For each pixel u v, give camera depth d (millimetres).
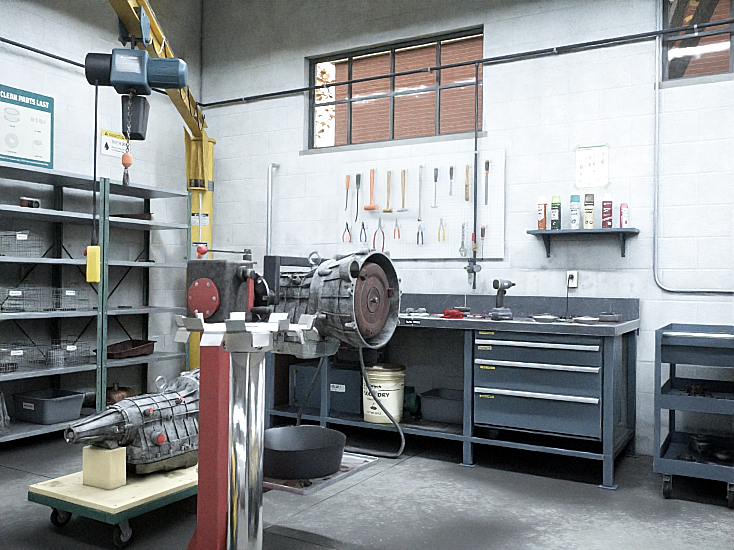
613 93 4524
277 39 5953
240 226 6134
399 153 5328
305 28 5801
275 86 5955
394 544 2849
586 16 4620
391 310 2774
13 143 4783
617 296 4494
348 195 5531
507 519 3168
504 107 4903
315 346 2649
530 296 4763
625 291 4469
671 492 3613
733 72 4241
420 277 5221
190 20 6275
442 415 4469
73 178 4634
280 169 5915
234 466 877
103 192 4785
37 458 4126
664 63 4442
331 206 5642
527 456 4326
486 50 4979
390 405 4410
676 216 4321
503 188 4873
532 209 4789
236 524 874
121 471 2948
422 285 5212
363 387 4455
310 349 2642
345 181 5473
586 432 3730
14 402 4646
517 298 4810
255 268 6042
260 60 6044
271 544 2831
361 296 2539
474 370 4063
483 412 4030
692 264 4270
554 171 4715
